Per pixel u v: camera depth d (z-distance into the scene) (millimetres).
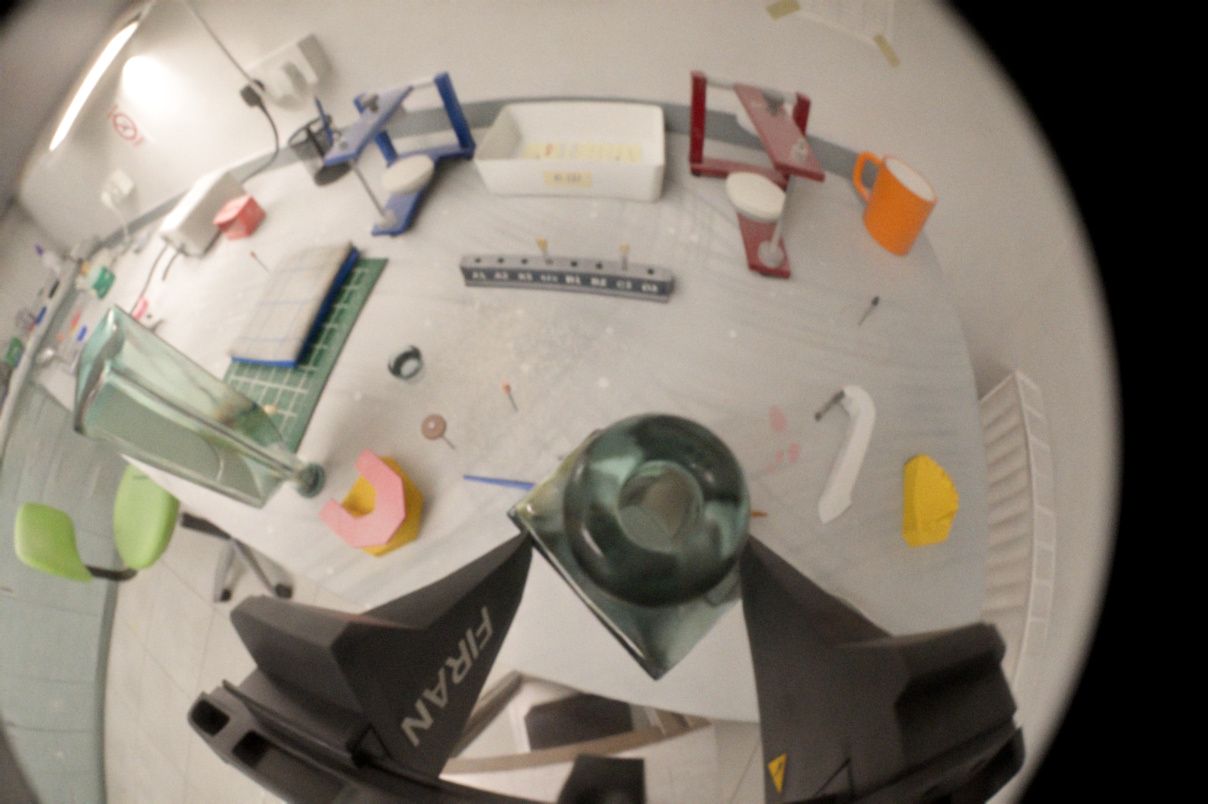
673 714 319
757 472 258
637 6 254
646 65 332
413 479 329
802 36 183
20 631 836
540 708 747
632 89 375
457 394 344
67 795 756
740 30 225
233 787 997
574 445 303
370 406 365
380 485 299
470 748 917
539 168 365
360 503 318
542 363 333
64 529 698
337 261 420
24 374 867
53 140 343
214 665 1193
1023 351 212
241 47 370
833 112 251
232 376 437
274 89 435
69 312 1032
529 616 270
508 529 295
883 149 242
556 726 685
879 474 222
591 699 717
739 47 248
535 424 317
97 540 1328
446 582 95
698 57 289
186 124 538
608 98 389
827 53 182
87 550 1270
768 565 81
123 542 822
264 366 423
